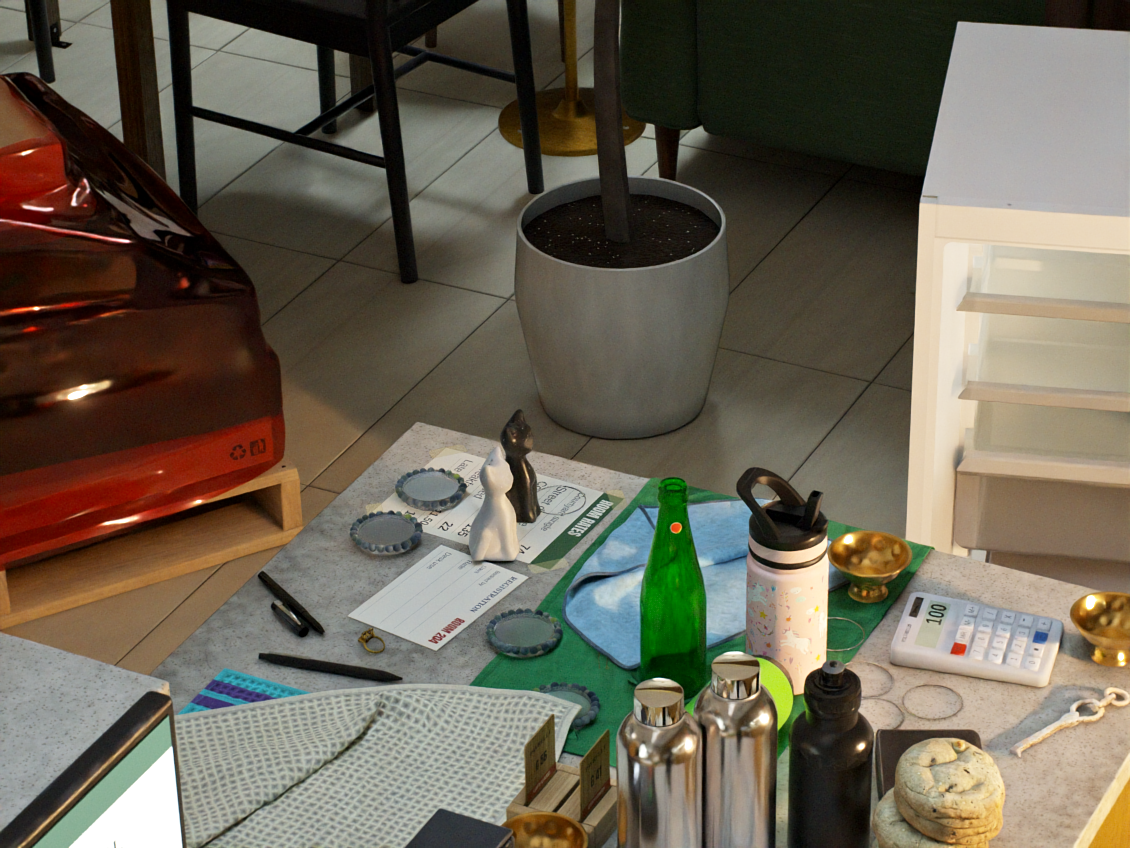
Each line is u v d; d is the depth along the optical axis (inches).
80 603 176.38
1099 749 114.27
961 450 159.70
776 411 193.10
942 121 151.63
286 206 216.96
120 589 177.28
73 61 237.33
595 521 127.40
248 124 209.02
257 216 215.78
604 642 119.95
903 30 199.97
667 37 208.01
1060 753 114.11
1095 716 115.53
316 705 116.85
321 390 196.04
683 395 189.70
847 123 204.83
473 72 216.39
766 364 197.90
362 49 200.80
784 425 191.70
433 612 122.14
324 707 116.73
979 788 105.52
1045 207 144.01
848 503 184.25
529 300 187.52
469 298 205.65
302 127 208.34
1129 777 118.22
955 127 151.06
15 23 243.48
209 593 177.44
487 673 118.68
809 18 202.54
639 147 223.73
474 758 114.19
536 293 186.70
